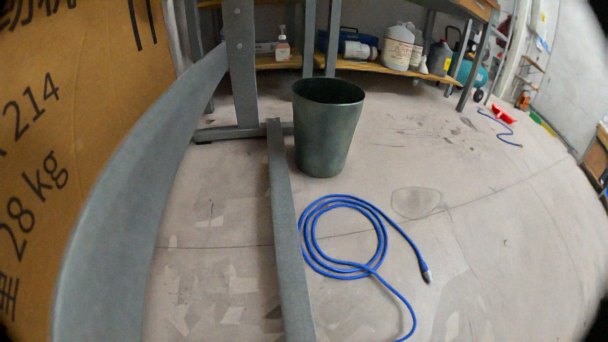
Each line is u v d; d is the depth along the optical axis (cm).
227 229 43.6
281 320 29.7
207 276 34.9
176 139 20.0
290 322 24.9
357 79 122.8
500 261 32.7
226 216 46.1
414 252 39.2
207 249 39.4
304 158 52.9
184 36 63.0
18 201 6.2
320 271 36.5
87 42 16.4
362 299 32.5
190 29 55.8
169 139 18.2
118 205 9.7
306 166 54.5
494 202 48.3
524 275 26.6
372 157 63.6
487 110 118.4
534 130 114.9
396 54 82.3
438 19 107.3
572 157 90.9
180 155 20.9
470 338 20.9
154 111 15.1
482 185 54.5
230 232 43.0
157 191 15.3
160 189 15.8
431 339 23.8
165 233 41.0
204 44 89.5
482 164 63.5
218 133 64.8
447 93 115.9
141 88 37.0
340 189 53.4
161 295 30.0
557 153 86.5
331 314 30.6
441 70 93.1
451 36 117.3
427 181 56.0
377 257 39.1
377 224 44.6
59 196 14.0
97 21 16.9
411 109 94.5
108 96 25.5
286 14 105.5
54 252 10.8
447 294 30.4
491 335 19.0
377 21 112.5
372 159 62.9
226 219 45.5
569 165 73.0
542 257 27.6
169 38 51.0
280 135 60.1
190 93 23.9
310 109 40.9
